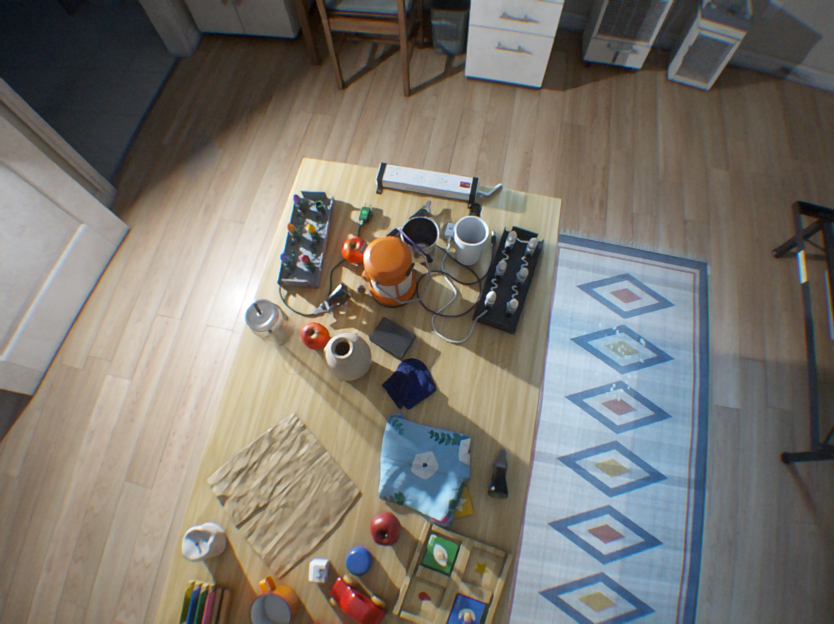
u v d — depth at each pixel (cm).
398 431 100.3
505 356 106.8
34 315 169.5
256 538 94.3
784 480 162.8
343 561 92.9
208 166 217.0
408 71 212.4
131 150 222.4
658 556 155.6
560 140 217.3
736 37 193.7
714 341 182.3
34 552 159.4
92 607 153.1
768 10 200.0
